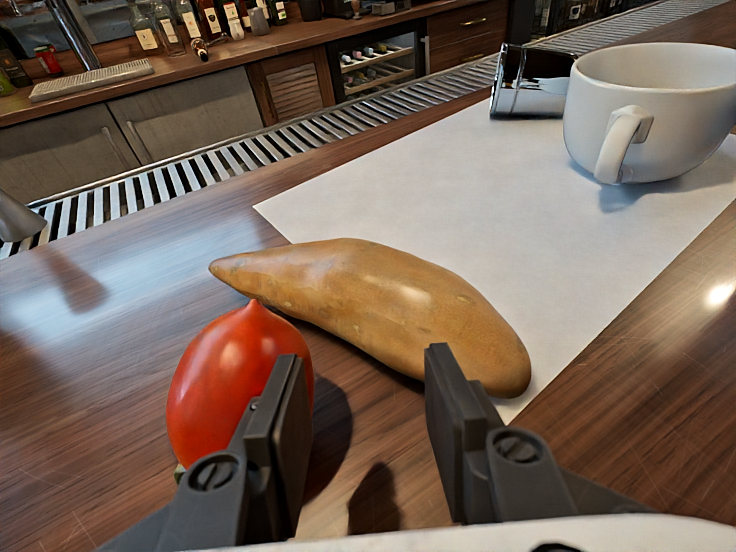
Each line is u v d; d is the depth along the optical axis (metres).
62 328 0.253
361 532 0.146
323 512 0.153
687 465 0.149
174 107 1.659
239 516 0.062
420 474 0.159
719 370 0.176
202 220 0.334
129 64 1.710
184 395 0.129
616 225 0.260
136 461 0.178
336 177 0.362
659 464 0.150
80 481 0.174
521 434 0.078
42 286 0.291
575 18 2.689
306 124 0.489
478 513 0.077
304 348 0.149
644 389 0.173
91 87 1.501
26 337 0.251
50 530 0.160
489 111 0.430
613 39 0.602
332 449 0.171
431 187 0.327
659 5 0.727
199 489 0.071
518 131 0.387
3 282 0.301
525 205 0.291
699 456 0.151
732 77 0.264
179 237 0.318
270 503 0.077
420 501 0.151
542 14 2.574
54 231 0.422
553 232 0.263
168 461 0.176
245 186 0.373
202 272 0.279
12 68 1.648
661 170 0.264
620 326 0.200
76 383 0.217
